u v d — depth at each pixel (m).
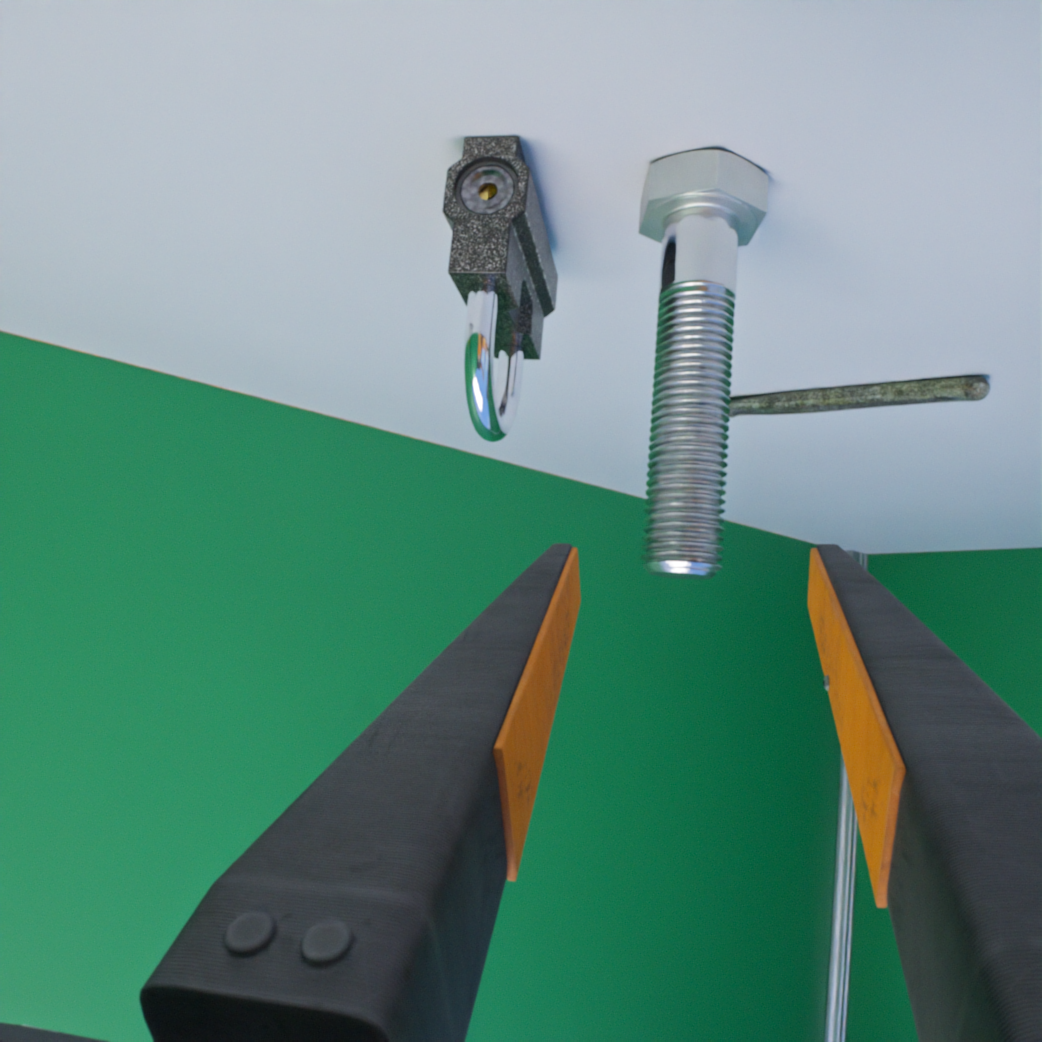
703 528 0.256
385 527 0.679
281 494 0.625
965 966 0.067
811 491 0.761
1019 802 0.080
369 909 0.073
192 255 0.384
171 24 0.230
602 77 0.238
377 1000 0.065
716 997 0.889
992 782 0.083
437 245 0.354
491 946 0.713
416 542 0.696
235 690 0.593
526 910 0.739
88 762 0.529
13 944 0.493
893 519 0.855
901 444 0.581
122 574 0.551
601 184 0.295
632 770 0.832
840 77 0.227
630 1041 0.806
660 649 0.870
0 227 0.368
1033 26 0.199
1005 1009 0.059
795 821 0.998
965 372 0.435
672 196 0.269
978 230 0.297
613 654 0.827
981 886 0.070
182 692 0.570
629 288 0.378
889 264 0.330
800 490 0.761
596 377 0.505
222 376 0.574
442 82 0.247
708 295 0.267
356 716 0.650
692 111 0.249
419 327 0.450
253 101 0.264
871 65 0.221
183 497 0.580
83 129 0.286
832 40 0.214
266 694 0.607
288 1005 0.064
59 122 0.282
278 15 0.224
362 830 0.083
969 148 0.251
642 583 0.860
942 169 0.263
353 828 0.084
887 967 0.985
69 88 0.262
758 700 0.967
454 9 0.217
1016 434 0.531
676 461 0.261
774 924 0.960
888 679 0.105
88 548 0.539
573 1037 0.762
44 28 0.234
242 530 0.605
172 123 0.279
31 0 0.222
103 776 0.534
